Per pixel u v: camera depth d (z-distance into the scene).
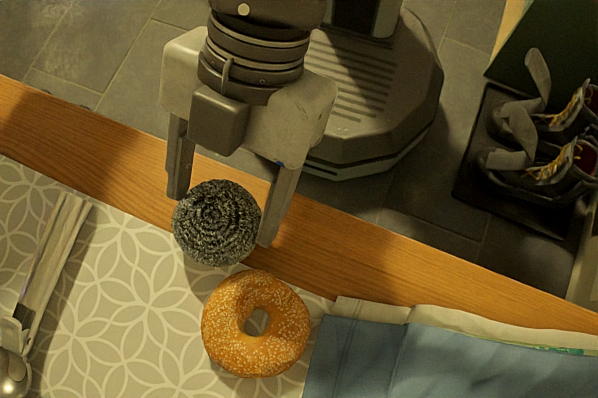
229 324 0.375
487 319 0.391
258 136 0.308
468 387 0.361
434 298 0.412
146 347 0.393
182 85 0.308
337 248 0.422
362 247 0.422
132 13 1.520
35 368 0.385
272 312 0.384
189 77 0.302
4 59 1.475
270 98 0.289
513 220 1.327
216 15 0.284
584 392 0.354
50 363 0.387
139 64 1.469
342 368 0.380
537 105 1.258
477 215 1.360
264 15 0.265
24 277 0.406
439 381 0.364
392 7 1.070
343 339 0.385
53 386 0.382
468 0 1.554
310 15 0.270
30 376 0.364
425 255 0.421
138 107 1.430
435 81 1.220
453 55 1.495
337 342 0.385
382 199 1.368
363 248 0.422
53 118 0.450
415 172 1.390
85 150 0.442
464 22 1.530
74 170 0.436
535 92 1.437
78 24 1.508
